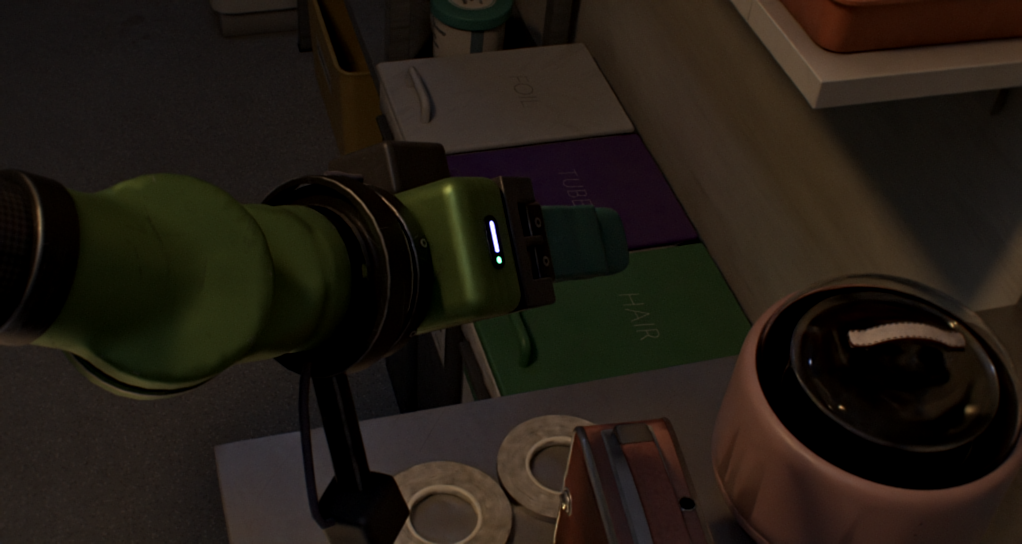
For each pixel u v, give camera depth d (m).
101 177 2.350
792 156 1.301
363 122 2.313
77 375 1.997
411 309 0.433
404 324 0.435
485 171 1.541
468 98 1.647
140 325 0.349
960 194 1.033
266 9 2.671
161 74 2.600
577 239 0.505
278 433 1.948
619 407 0.853
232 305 0.362
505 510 0.776
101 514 1.811
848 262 1.223
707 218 1.525
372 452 0.809
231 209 0.368
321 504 0.443
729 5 1.386
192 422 1.949
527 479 0.795
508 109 1.637
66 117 2.472
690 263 1.450
